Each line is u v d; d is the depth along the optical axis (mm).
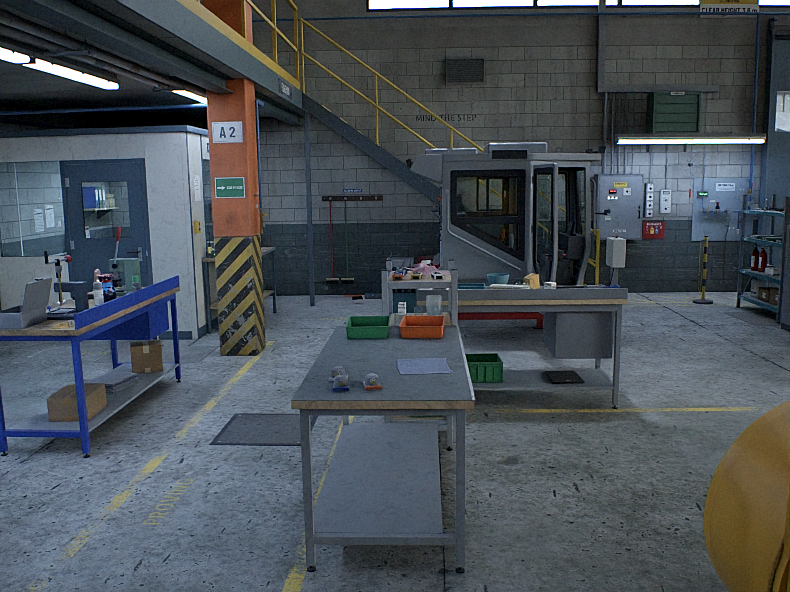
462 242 7261
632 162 10653
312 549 3181
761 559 1472
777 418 1685
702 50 10393
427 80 10634
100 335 5843
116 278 5830
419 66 10604
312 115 10698
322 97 10738
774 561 1409
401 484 3715
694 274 10956
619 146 10618
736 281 10947
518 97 10621
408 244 11060
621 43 10425
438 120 10726
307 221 10064
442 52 10556
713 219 10791
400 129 10772
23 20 3833
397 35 10539
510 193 8545
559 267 7777
